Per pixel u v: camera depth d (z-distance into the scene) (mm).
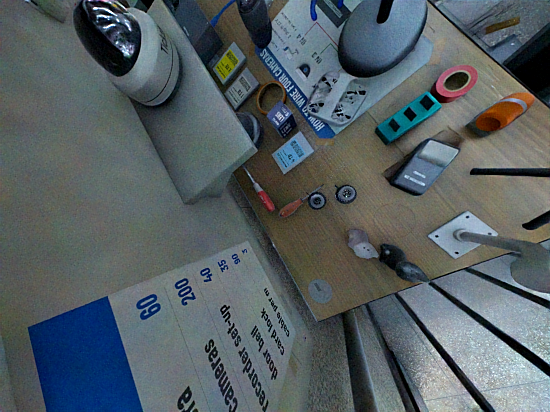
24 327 96
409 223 328
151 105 249
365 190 354
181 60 243
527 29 841
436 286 478
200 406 137
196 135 235
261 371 198
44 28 226
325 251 382
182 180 244
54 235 124
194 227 235
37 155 143
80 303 116
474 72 286
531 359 262
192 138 237
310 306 394
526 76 610
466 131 302
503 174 260
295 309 340
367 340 741
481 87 296
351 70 351
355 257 361
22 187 126
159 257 173
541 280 170
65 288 115
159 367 130
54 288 111
